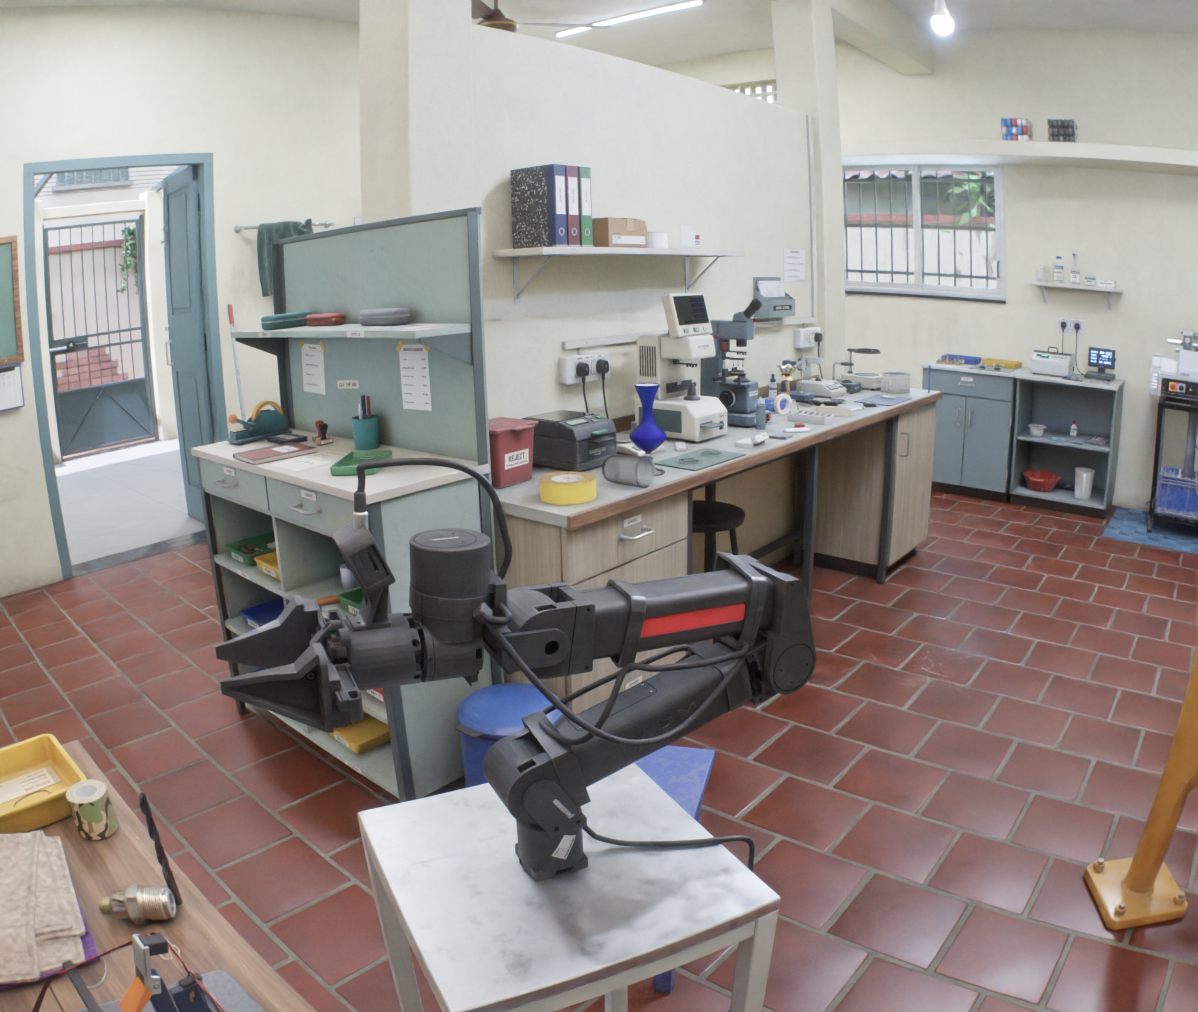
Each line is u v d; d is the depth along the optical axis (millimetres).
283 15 4258
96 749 2379
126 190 9265
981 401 4754
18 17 3107
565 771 716
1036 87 4357
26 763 889
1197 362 3742
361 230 2226
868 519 3673
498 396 2527
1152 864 1470
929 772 2207
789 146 3566
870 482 3630
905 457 3607
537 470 2429
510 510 2105
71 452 7170
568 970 626
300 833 2049
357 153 4863
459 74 2151
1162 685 2480
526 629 672
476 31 2214
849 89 5236
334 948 1632
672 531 2330
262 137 4369
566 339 2702
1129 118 3999
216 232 4293
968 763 2223
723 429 2824
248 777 2296
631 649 720
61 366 8366
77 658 3032
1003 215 4790
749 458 2527
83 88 3506
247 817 2101
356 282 2292
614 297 2841
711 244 3213
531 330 2583
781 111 3483
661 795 877
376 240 2195
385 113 2119
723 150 3190
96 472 6523
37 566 3810
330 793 2238
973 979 1418
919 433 3710
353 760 2206
